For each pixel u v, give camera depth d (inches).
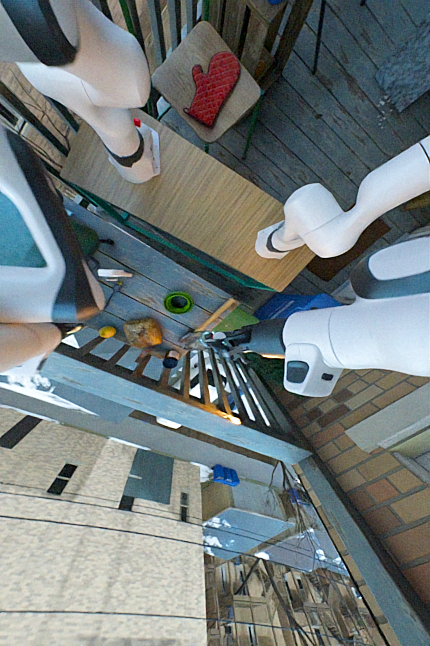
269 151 48.09
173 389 32.29
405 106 44.97
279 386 55.88
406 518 23.95
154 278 28.21
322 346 6.79
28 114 24.81
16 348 8.14
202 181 28.01
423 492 24.38
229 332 14.19
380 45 41.65
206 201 29.07
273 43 38.79
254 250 32.42
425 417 28.15
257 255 32.79
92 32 11.21
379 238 58.41
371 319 5.89
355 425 33.67
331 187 52.09
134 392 25.71
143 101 15.54
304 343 7.27
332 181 51.53
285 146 48.10
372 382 38.08
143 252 26.65
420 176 13.00
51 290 8.29
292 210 18.53
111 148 21.15
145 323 28.72
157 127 25.29
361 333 5.96
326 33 40.46
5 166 6.37
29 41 7.07
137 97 15.01
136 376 28.15
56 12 6.70
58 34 7.07
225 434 30.35
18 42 7.17
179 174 27.51
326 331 6.69
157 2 26.73
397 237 58.59
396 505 25.22
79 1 10.15
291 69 42.35
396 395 33.59
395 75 41.66
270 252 30.03
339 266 60.82
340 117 46.20
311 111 45.44
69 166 26.40
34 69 13.47
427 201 49.87
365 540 23.13
